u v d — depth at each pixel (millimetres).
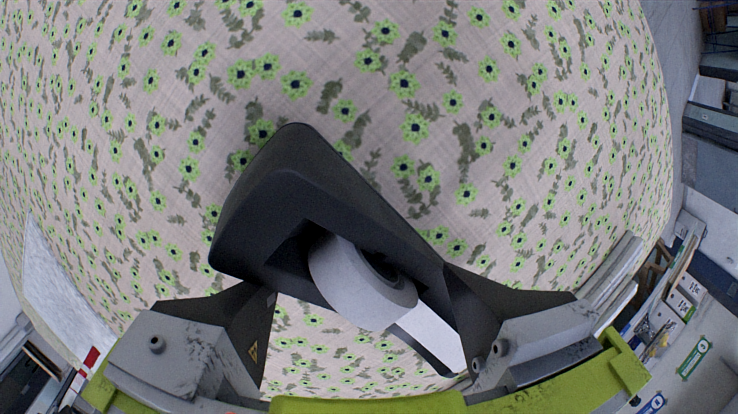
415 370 232
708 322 404
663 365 564
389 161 142
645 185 189
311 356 201
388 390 245
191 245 145
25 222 93
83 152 100
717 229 1007
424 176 148
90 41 69
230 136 123
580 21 113
